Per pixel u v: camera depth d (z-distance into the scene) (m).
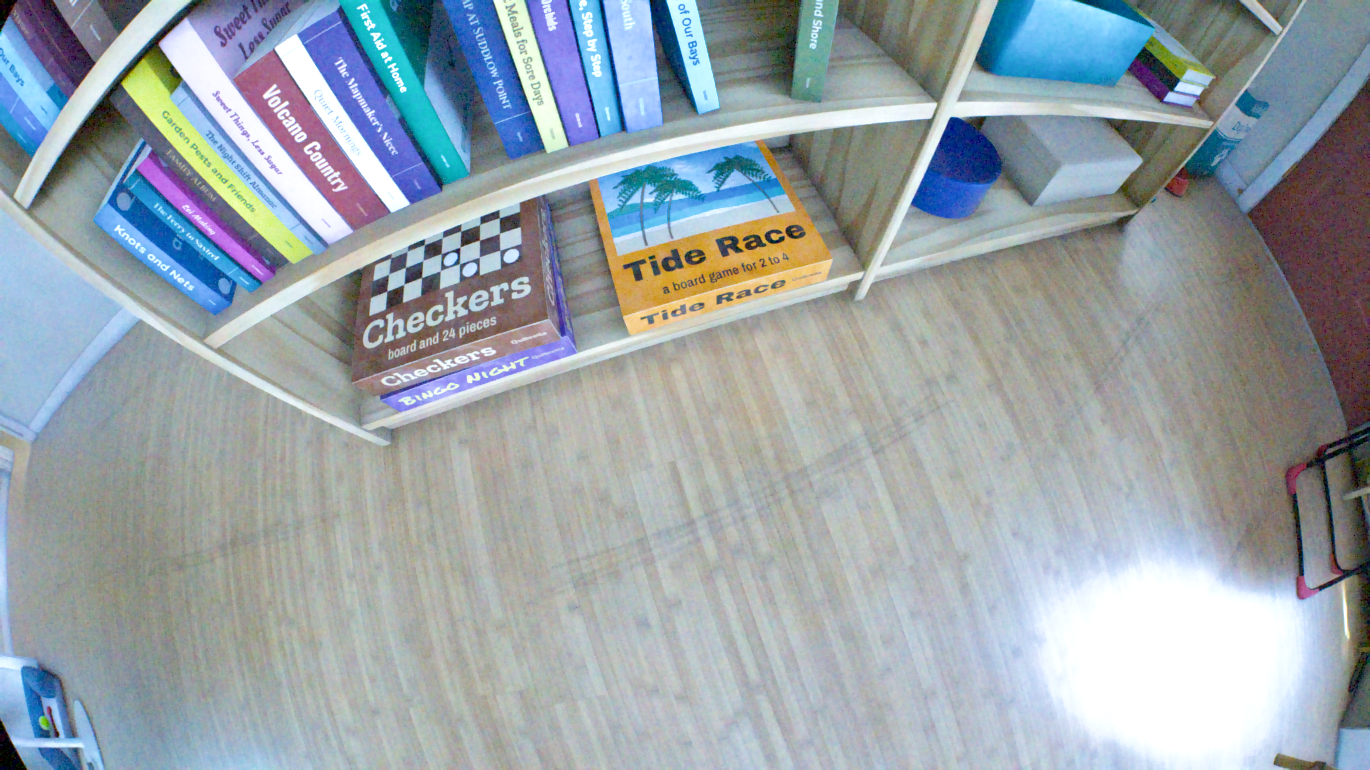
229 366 0.315
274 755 0.382
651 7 0.312
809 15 0.269
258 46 0.160
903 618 0.520
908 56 0.359
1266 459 0.555
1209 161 0.826
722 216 0.590
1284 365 0.644
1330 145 0.404
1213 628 0.444
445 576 0.542
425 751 0.436
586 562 0.555
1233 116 0.642
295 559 0.533
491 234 0.521
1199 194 0.872
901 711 0.471
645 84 0.292
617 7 0.229
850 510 0.577
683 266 0.560
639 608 0.534
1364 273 0.407
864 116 0.353
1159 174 0.618
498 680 0.490
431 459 0.605
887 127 0.446
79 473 0.534
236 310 0.282
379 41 0.190
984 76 0.381
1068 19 0.301
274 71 0.160
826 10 0.262
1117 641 0.472
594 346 0.582
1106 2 0.349
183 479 0.569
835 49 0.384
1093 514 0.555
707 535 0.569
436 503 0.581
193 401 0.640
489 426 0.625
